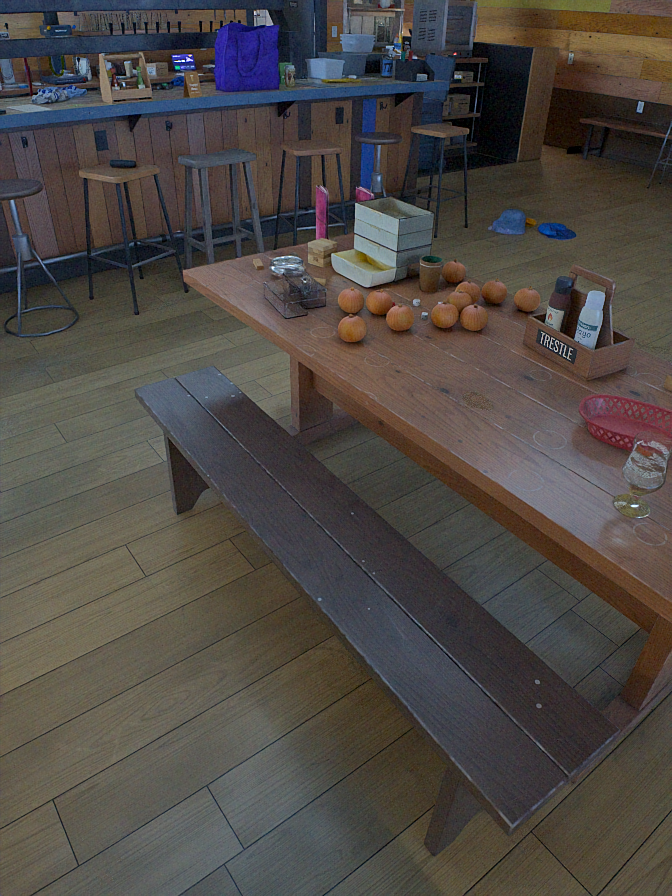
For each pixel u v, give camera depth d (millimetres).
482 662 1279
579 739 1143
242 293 2052
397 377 1619
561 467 1322
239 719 1646
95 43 3999
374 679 1276
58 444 2630
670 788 1503
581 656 1821
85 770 1521
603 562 1120
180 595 1985
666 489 1267
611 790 1501
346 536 1573
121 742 1584
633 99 7317
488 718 1177
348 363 1676
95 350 3322
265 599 1979
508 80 7147
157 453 2591
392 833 1419
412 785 1511
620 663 1801
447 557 2141
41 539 2172
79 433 2698
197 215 4488
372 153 5132
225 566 2090
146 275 4211
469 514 2321
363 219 2148
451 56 6349
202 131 4217
